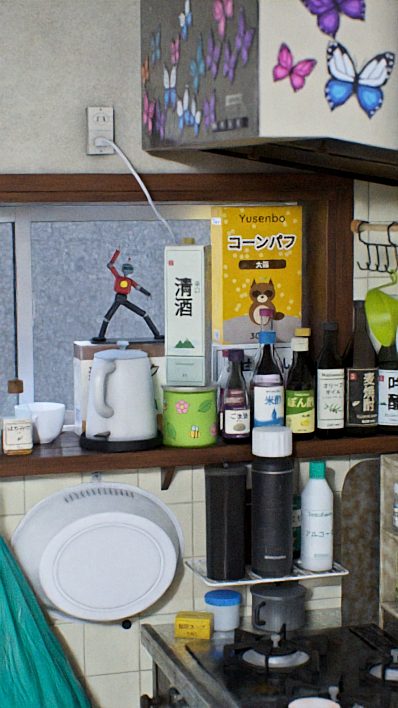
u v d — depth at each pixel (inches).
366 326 118.14
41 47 107.69
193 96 93.92
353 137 83.34
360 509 113.76
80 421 116.07
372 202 117.01
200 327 110.53
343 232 115.98
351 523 113.64
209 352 112.56
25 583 106.14
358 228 98.42
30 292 117.04
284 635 109.71
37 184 108.25
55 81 108.29
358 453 115.18
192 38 93.75
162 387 112.10
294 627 113.75
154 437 110.94
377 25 82.96
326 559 112.00
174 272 110.41
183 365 111.18
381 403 116.38
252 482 110.73
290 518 110.64
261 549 110.42
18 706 103.31
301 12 81.53
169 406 111.60
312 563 111.95
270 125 81.77
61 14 107.84
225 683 101.01
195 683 101.22
